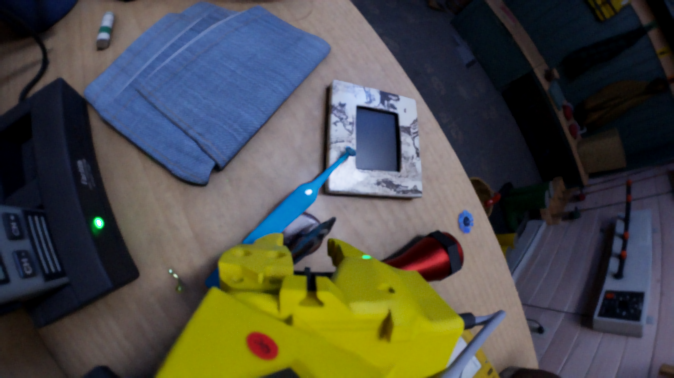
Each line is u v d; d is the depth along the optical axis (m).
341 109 0.214
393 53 1.476
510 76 1.707
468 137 1.583
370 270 0.062
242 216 0.181
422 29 1.670
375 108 0.230
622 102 1.105
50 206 0.086
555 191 1.585
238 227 0.178
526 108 1.819
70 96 0.108
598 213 1.188
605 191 1.290
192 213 0.167
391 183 0.219
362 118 0.228
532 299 1.056
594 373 0.447
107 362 0.106
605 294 0.640
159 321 0.138
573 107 1.617
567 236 1.271
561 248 1.224
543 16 1.403
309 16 0.242
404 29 1.584
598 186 1.406
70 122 0.105
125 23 0.159
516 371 0.236
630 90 1.031
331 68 0.237
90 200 0.111
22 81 0.101
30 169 0.096
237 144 0.175
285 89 0.198
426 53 1.609
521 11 1.539
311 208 0.203
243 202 0.184
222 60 0.186
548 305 0.937
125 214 0.144
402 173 0.225
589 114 1.410
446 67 1.663
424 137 0.265
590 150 1.393
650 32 0.707
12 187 0.077
